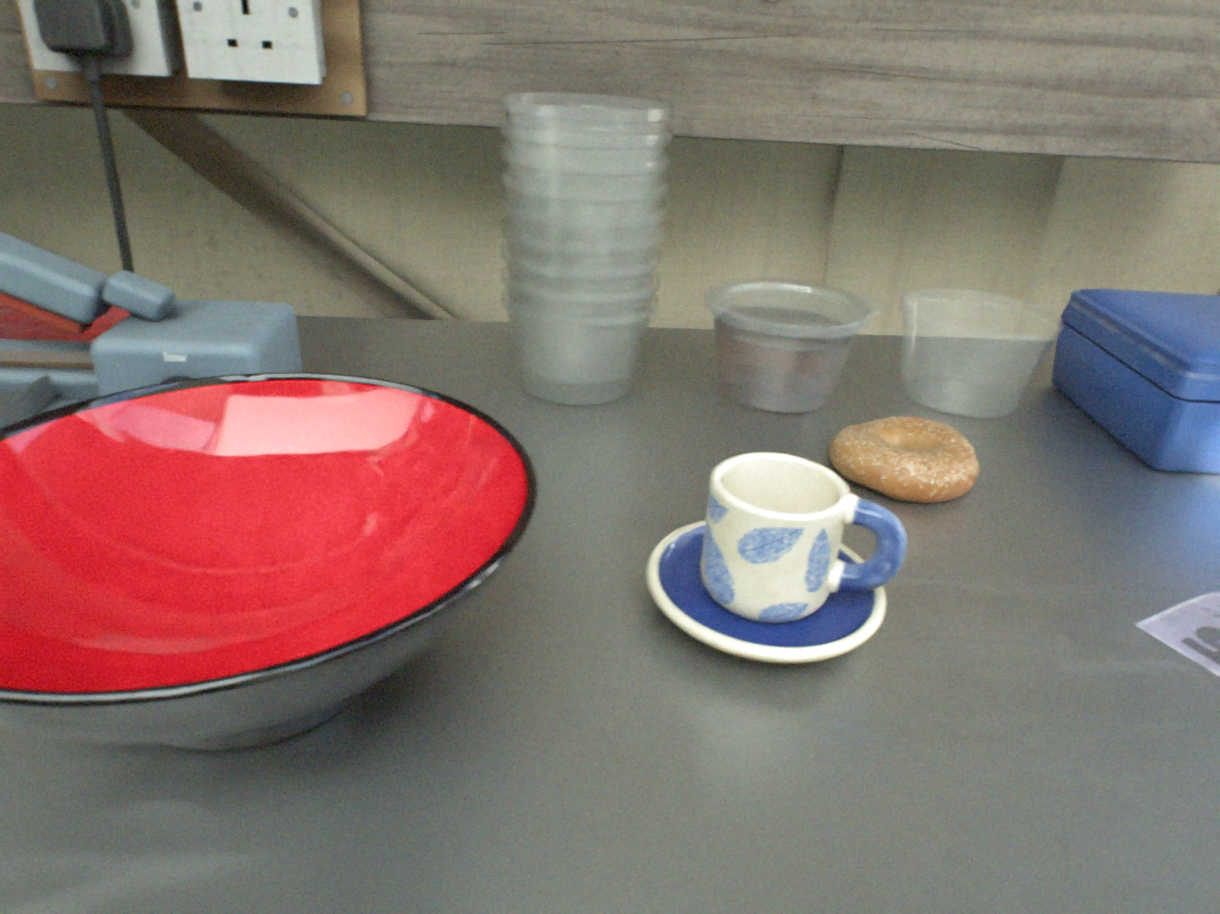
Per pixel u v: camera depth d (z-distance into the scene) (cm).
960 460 50.2
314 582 36.9
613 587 41.2
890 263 87.9
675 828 29.0
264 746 31.3
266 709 24.1
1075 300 65.3
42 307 47.2
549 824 28.9
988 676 36.8
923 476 49.1
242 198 78.7
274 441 40.6
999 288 89.8
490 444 37.1
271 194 74.3
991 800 30.8
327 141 72.9
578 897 26.5
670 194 82.3
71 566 33.9
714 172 81.3
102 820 28.1
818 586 36.9
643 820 29.2
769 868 27.8
